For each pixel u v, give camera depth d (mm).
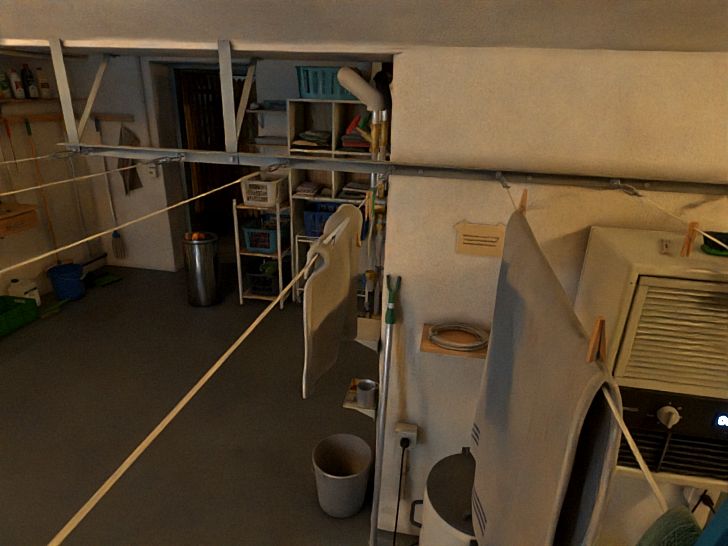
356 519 2071
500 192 1432
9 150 3694
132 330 3594
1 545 1900
